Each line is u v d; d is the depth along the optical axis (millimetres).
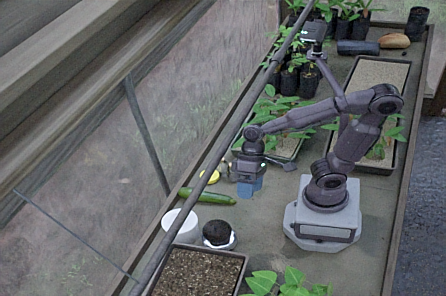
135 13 357
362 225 1434
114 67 308
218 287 1263
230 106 1910
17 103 265
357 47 2115
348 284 1283
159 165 1616
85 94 286
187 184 1630
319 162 1198
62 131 268
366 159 1587
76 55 304
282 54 991
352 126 1060
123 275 1332
